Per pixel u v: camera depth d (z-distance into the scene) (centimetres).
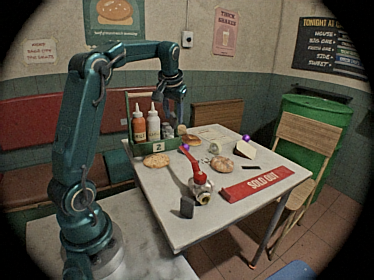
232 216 44.4
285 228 88.7
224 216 44.4
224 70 168.5
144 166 64.4
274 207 141.0
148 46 36.5
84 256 29.5
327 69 149.0
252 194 52.3
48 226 43.3
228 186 55.6
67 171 26.0
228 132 98.9
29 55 90.2
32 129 102.5
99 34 106.2
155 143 71.5
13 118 94.0
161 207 46.6
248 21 159.7
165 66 41.8
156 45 38.7
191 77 153.4
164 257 38.9
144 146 69.8
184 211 43.4
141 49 35.1
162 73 45.4
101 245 32.0
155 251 40.2
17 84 92.5
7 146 97.0
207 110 164.6
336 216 127.1
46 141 109.8
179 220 42.9
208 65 157.2
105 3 100.1
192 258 101.0
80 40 102.2
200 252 104.8
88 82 25.2
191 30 136.2
